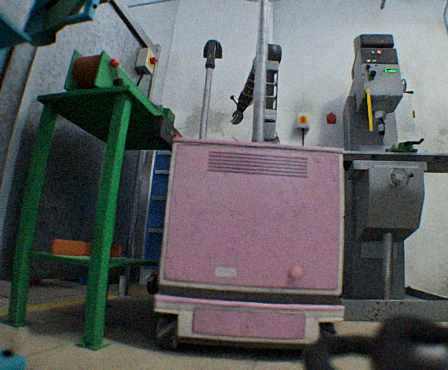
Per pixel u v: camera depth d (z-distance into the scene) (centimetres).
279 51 145.4
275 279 84.6
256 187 90.4
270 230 87.6
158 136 105.3
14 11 50.1
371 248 182.2
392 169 150.4
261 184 90.6
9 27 49.7
